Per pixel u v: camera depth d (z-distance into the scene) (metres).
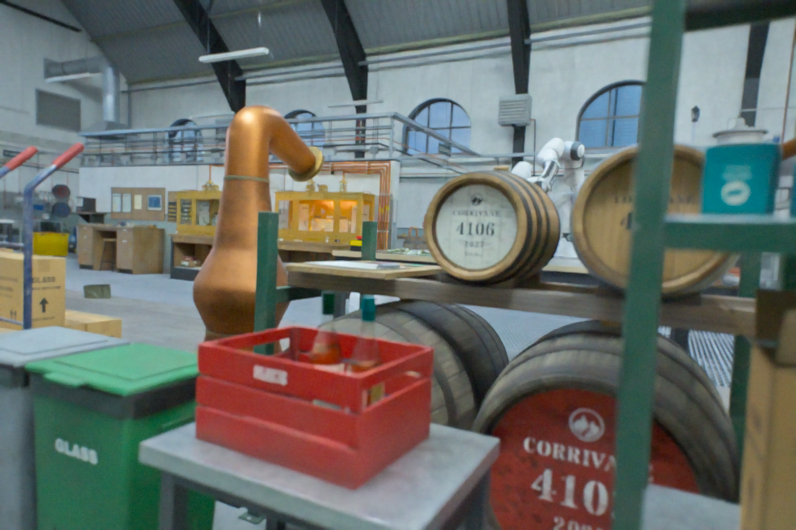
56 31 15.048
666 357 1.351
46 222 15.110
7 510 1.411
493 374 1.801
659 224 0.620
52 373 1.248
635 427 0.639
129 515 1.202
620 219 1.285
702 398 1.245
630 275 0.636
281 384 0.975
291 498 0.891
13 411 1.371
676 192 1.228
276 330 1.278
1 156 14.046
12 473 1.390
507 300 1.489
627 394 0.642
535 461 1.249
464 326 1.821
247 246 1.963
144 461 1.062
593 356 1.255
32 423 1.403
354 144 8.121
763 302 0.860
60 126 15.267
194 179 9.756
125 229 9.665
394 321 1.602
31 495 1.424
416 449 1.090
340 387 0.909
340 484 0.915
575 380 1.166
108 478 1.206
